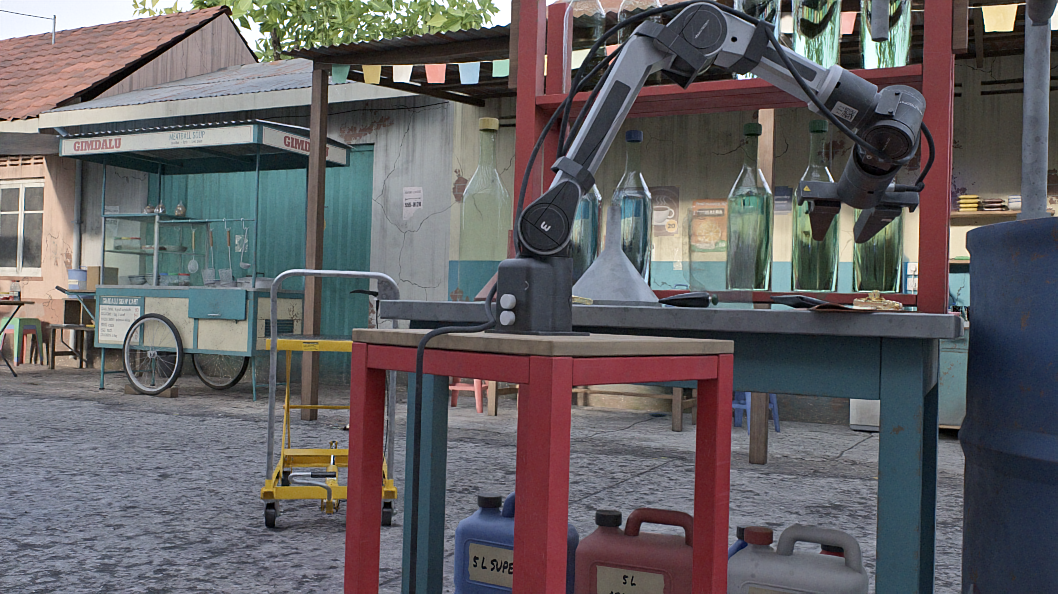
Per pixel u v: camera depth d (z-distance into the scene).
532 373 0.901
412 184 8.583
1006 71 6.478
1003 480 1.195
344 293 8.985
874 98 1.084
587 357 0.928
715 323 1.225
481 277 8.240
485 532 1.516
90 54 11.998
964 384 6.044
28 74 11.796
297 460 3.843
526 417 1.298
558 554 0.893
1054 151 6.339
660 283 7.523
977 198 6.484
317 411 6.241
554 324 1.077
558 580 0.893
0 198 11.225
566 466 0.899
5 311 11.013
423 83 7.340
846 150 6.928
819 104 1.047
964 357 6.048
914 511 1.144
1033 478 1.144
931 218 1.480
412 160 8.590
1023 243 1.172
